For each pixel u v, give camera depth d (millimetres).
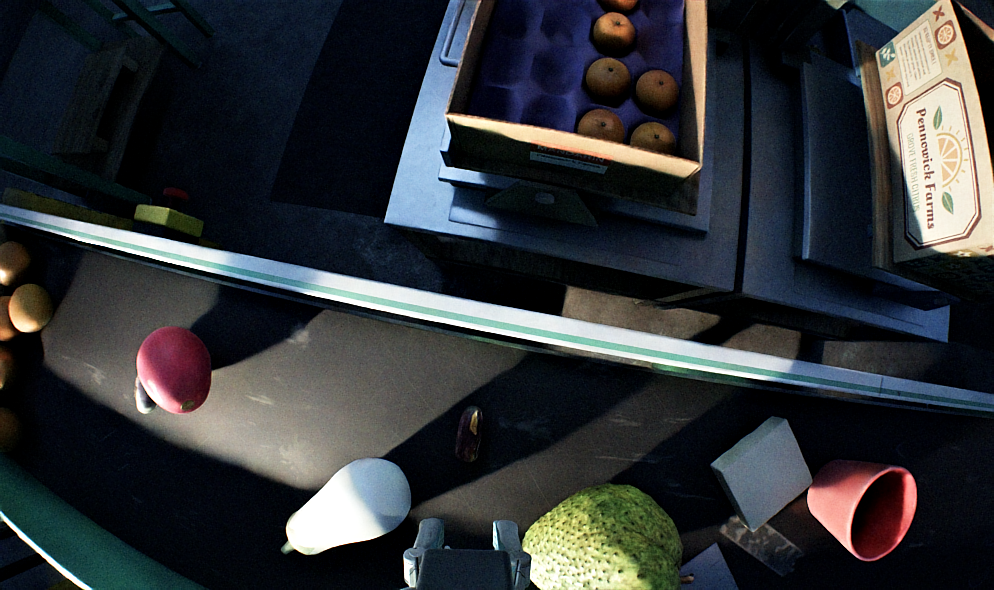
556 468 406
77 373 411
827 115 653
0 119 1316
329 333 418
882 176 536
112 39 1335
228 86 1293
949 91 395
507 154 503
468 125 441
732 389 413
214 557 393
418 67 1285
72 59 1333
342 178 1250
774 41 714
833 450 406
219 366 414
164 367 333
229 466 404
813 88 658
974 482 396
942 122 416
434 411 411
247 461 405
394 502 339
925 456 402
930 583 383
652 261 693
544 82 530
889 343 1210
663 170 455
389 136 1262
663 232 693
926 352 1206
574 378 414
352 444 408
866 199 639
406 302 386
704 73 431
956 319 1212
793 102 720
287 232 1241
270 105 1283
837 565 391
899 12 524
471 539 399
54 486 394
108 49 1094
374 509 327
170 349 343
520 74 523
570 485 405
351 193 1246
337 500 333
